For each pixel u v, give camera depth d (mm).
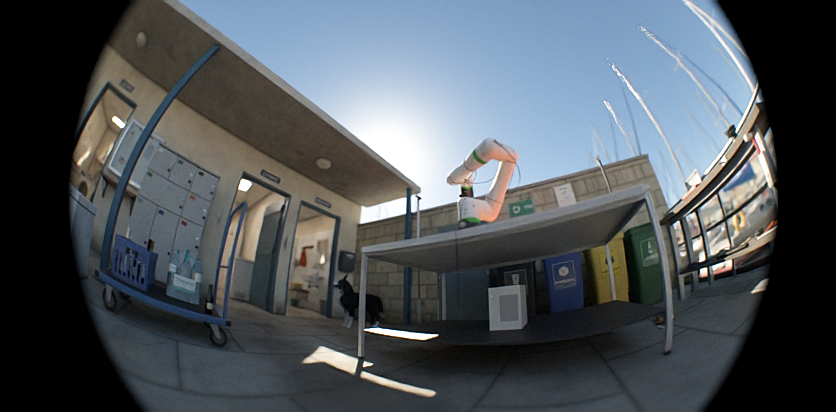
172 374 195
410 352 1547
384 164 3565
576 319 1077
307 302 4503
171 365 235
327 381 761
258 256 3296
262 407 354
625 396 285
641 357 476
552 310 1887
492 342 928
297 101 2232
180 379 208
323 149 3113
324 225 5215
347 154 3255
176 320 652
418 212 2372
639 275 1466
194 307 689
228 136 2473
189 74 1006
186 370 284
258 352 870
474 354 1408
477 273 2621
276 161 3272
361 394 683
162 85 1240
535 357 1082
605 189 2459
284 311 2735
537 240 1379
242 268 3085
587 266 2063
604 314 945
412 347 1737
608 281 1655
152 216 1080
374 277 3978
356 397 645
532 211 2972
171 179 1367
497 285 2823
